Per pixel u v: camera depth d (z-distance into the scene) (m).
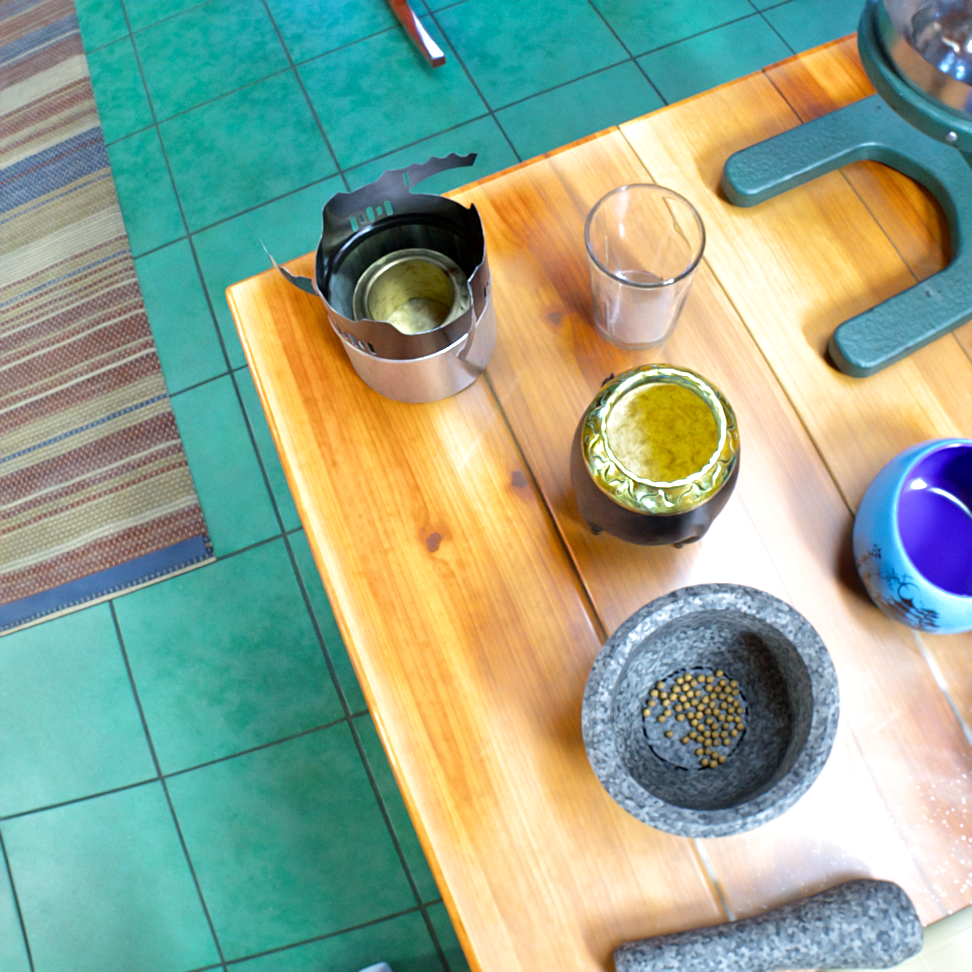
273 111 1.943
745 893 0.406
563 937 0.414
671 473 0.503
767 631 0.415
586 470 0.449
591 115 1.789
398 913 1.165
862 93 0.637
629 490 0.427
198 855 1.252
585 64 1.854
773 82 0.657
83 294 1.798
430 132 1.839
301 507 0.568
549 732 0.474
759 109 0.647
